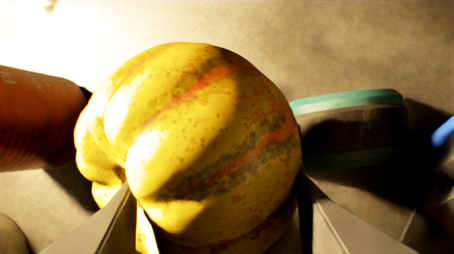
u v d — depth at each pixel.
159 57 0.197
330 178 0.340
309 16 0.346
